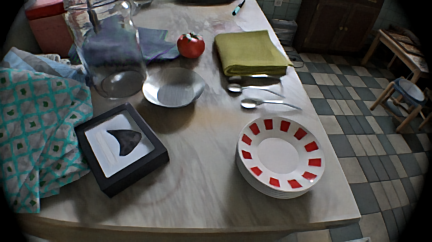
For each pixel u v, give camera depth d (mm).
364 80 1915
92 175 228
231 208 211
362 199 1081
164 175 234
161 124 286
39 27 334
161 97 318
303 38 2038
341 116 1541
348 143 1361
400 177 1175
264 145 241
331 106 1616
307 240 937
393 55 2168
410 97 1277
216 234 207
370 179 1170
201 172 238
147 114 298
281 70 383
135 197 214
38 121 212
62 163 211
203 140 270
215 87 347
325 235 952
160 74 336
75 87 241
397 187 1126
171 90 331
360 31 1925
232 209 211
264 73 374
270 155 232
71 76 277
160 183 227
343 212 209
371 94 1764
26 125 202
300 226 202
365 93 1768
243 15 582
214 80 360
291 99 334
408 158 1280
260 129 250
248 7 635
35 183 194
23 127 199
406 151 1323
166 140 267
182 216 204
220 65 394
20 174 188
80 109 244
